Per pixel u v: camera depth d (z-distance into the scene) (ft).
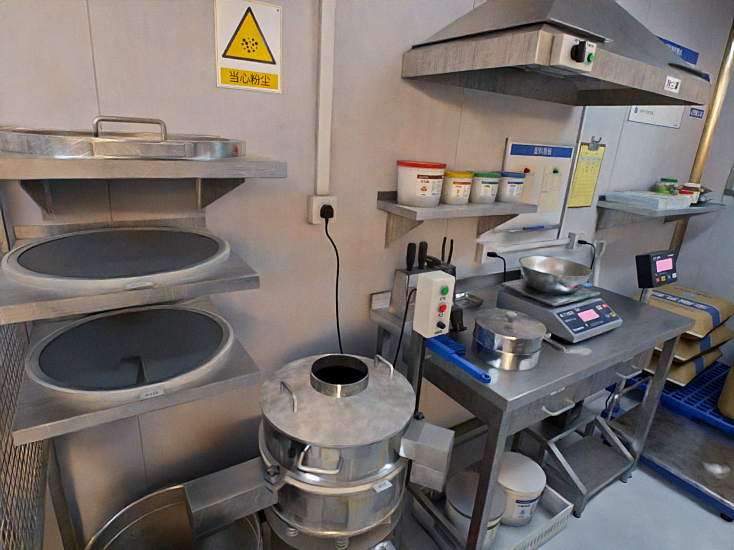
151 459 4.321
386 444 3.302
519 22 3.547
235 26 3.546
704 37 7.754
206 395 2.813
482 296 5.848
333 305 4.984
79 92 3.126
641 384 7.986
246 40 3.624
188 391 2.735
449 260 5.096
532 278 5.014
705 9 7.490
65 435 3.796
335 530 3.401
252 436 4.920
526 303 4.980
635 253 8.791
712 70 8.294
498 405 3.625
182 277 2.590
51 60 2.983
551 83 5.849
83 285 2.320
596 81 5.846
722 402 7.102
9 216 3.119
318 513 3.351
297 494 3.354
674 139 8.262
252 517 3.710
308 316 4.841
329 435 3.166
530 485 5.219
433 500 5.638
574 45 3.235
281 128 4.030
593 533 5.362
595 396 8.237
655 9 6.669
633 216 7.097
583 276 4.808
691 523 5.576
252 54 3.684
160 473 4.423
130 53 3.222
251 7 3.567
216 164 2.350
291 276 4.568
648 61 4.081
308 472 3.244
